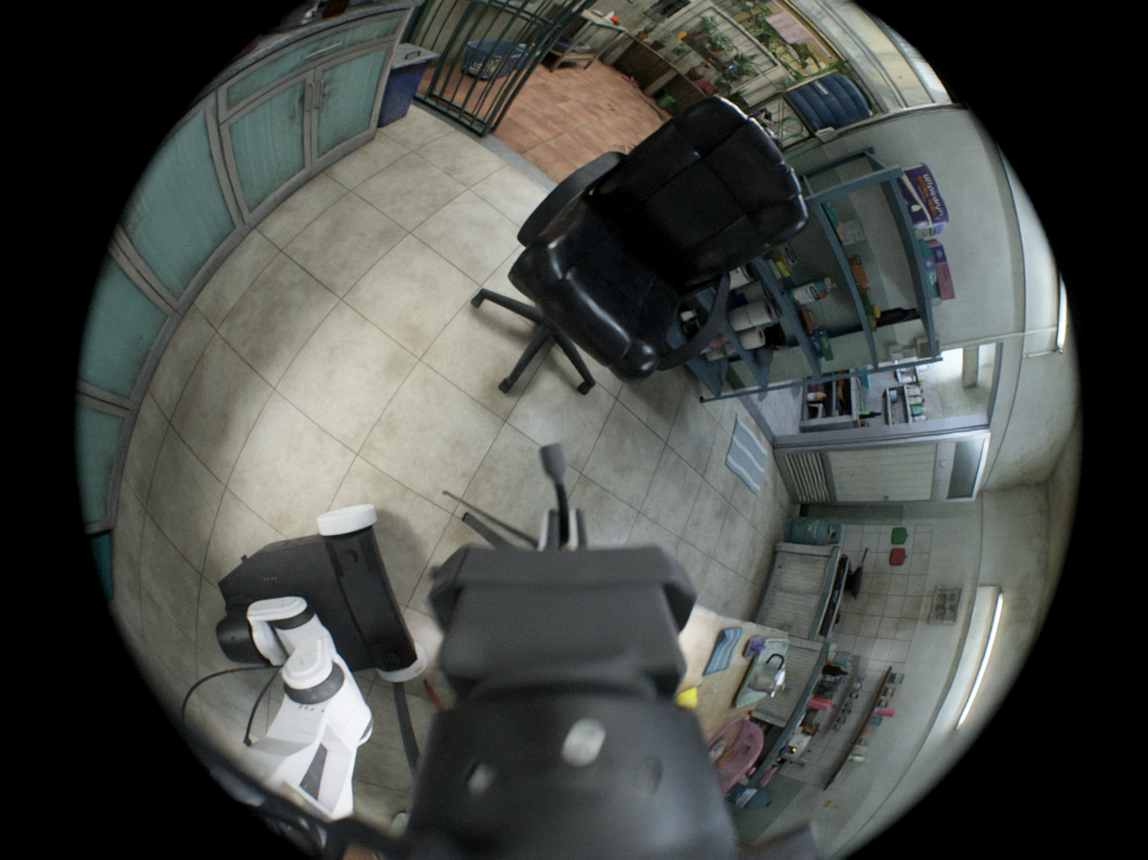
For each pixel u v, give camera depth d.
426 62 0.605
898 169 0.321
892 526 1.857
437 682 0.900
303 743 0.143
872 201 0.626
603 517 1.401
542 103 1.443
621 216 0.896
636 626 0.094
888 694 0.903
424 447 1.016
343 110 0.515
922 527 1.556
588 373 1.309
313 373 0.807
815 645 1.564
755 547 2.207
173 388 0.422
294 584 0.582
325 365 0.833
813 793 0.688
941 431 1.159
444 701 0.893
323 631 0.466
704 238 0.831
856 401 2.430
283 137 0.373
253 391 0.668
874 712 0.883
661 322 0.919
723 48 1.806
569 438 1.340
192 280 0.386
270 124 0.266
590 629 0.093
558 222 0.772
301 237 0.743
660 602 0.104
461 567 0.117
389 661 0.641
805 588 1.961
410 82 0.686
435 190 1.061
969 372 1.355
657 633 0.090
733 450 2.042
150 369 0.306
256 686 0.433
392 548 0.913
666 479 1.646
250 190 0.423
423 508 0.993
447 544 1.023
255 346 0.669
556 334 1.242
